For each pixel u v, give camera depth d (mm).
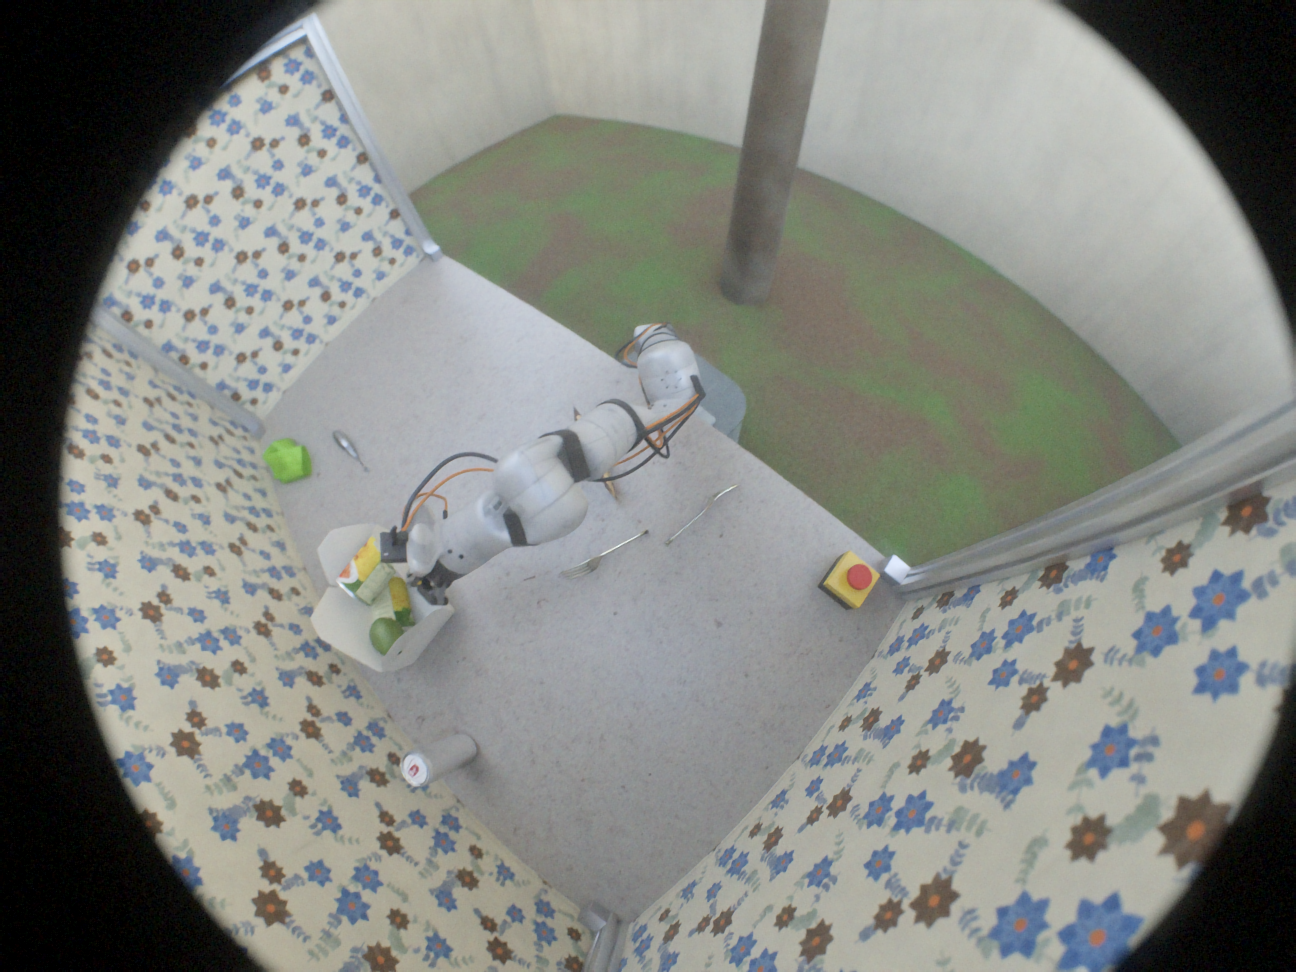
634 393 759
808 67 719
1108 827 97
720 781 534
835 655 596
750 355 1658
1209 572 118
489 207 2208
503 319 842
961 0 688
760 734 558
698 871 461
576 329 1727
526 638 610
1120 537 216
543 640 609
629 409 464
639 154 2402
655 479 699
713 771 540
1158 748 99
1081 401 1625
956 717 303
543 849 489
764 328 1713
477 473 708
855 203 2150
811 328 1716
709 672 593
